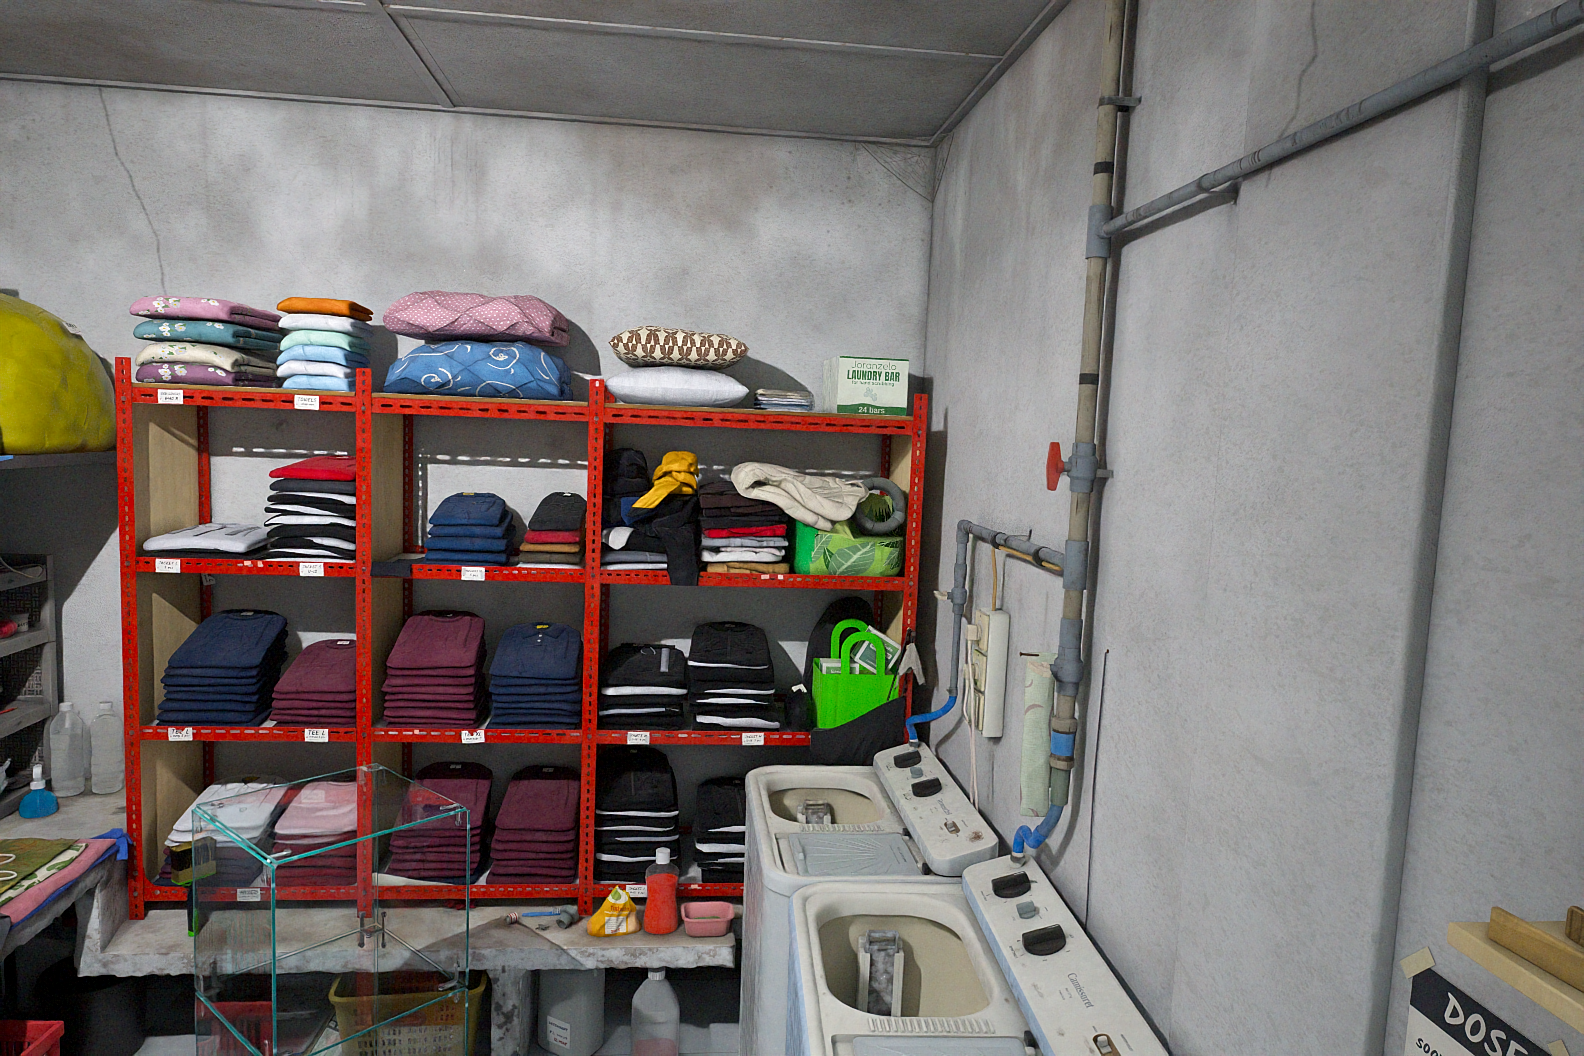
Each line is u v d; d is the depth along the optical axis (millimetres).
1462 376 1016
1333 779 1148
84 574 3082
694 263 3174
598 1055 2932
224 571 2695
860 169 3197
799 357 3239
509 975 2709
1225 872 1365
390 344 3105
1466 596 1002
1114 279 1847
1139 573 1711
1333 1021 1135
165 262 3014
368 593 2738
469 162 3073
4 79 2912
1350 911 1113
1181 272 1598
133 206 2989
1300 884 1202
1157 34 1706
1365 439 1112
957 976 2137
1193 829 1451
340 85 2878
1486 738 972
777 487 2854
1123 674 1760
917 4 2178
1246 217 1362
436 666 2831
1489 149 990
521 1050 2763
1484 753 974
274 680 2953
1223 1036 1357
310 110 3012
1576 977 702
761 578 2893
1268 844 1269
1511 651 946
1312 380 1209
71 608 3089
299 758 3207
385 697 2844
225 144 2997
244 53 2651
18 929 2257
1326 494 1176
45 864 2446
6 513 3041
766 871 2188
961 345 2850
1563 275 902
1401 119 1071
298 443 3107
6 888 2301
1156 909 1616
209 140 2992
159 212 2998
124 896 2753
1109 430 1848
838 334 3244
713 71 2639
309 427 3106
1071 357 2040
